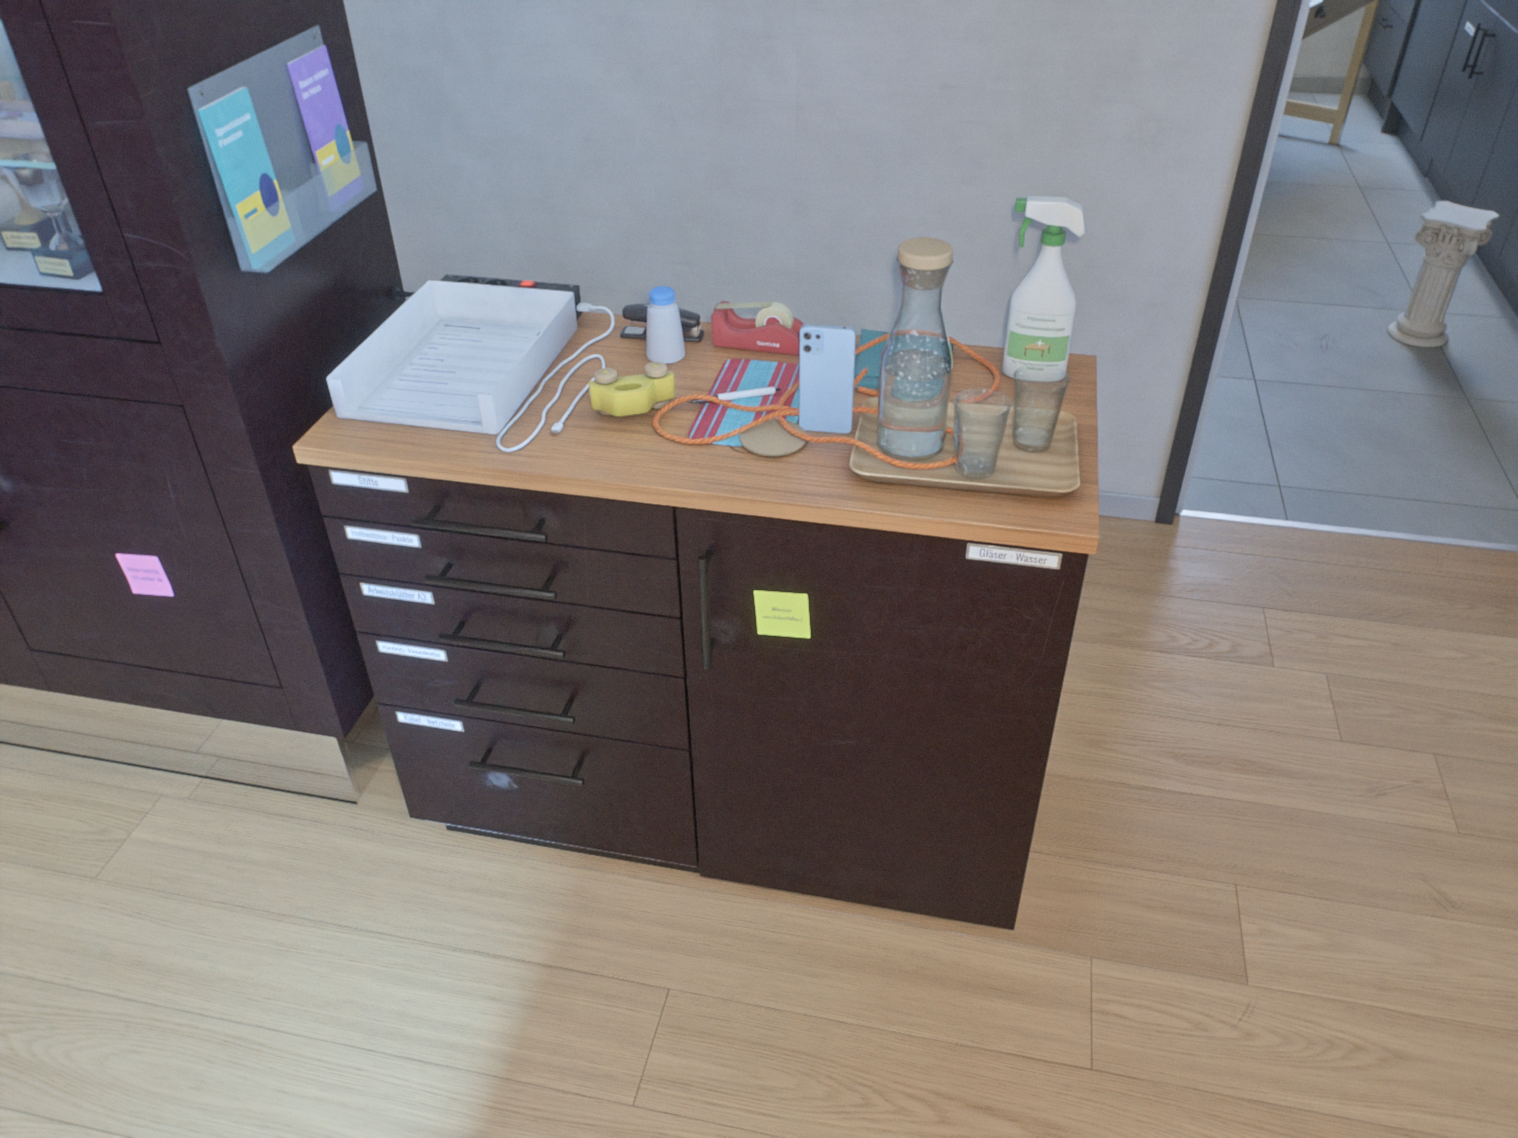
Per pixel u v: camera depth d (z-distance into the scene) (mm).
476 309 1971
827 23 2497
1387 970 2003
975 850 1891
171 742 2343
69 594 1979
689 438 1675
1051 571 1535
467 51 2701
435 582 1730
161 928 2107
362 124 1869
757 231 2810
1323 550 2936
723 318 1868
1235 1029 1922
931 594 1600
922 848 1916
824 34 2511
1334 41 5802
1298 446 3320
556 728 1934
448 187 2916
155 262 1532
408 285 3110
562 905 2133
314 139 1723
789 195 2740
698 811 1983
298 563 1843
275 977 2025
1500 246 3956
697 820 1997
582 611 1762
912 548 1561
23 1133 1815
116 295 1580
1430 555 2914
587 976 2017
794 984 1999
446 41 2697
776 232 2801
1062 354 1760
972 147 2585
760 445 1642
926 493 1556
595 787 2004
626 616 1748
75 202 1504
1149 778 2352
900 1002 1969
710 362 1855
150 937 2092
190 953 2065
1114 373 2829
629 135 2736
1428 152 4774
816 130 2636
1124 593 2814
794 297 2891
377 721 2371
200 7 1477
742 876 2063
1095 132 2511
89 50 1372
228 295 1598
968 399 1735
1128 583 2844
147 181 1461
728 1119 1816
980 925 2086
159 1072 1891
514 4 2614
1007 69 2474
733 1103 1836
